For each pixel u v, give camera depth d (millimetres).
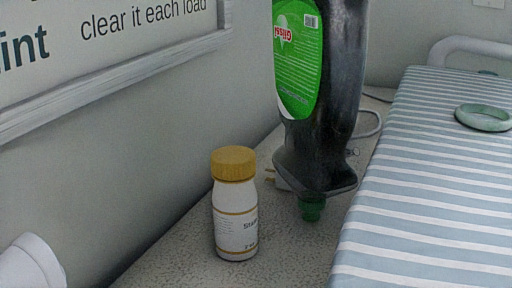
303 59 380
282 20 403
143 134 423
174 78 459
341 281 220
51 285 221
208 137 549
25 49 265
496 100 497
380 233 257
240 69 606
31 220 302
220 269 400
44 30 278
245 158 377
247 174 377
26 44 265
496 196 287
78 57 314
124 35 359
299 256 415
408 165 341
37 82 280
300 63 386
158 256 419
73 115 331
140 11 372
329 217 476
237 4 567
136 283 381
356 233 259
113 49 349
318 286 374
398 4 870
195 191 537
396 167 338
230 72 578
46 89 289
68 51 303
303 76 386
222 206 386
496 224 255
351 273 225
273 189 539
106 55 342
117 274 410
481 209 273
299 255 416
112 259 401
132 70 361
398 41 900
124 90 386
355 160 607
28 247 213
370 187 311
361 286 215
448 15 832
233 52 578
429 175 323
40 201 309
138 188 427
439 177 319
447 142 381
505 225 253
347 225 270
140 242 442
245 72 622
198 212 494
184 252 425
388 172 331
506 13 773
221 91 563
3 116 246
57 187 325
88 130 350
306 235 447
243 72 616
